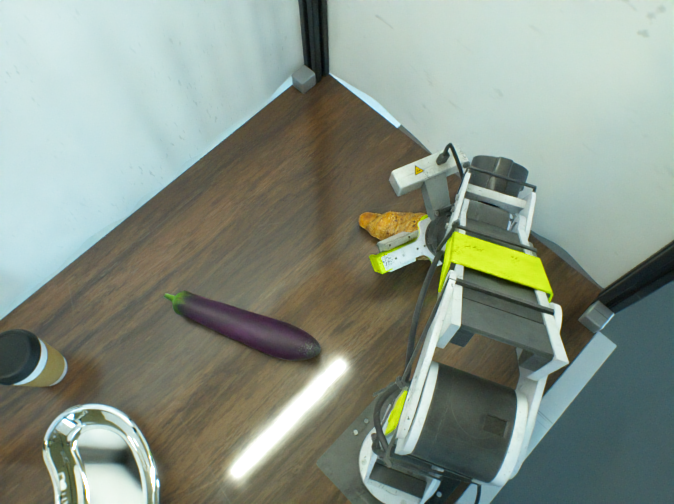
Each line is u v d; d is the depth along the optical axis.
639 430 1.551
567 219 0.737
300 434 0.706
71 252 0.798
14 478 0.690
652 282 0.635
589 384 1.599
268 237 0.809
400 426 0.329
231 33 0.727
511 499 1.489
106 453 0.699
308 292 0.777
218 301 0.773
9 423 0.715
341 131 0.876
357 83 0.893
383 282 0.781
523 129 0.680
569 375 0.733
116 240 0.810
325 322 0.760
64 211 0.735
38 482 0.688
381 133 0.874
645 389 1.592
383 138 0.870
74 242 0.790
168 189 0.841
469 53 0.642
